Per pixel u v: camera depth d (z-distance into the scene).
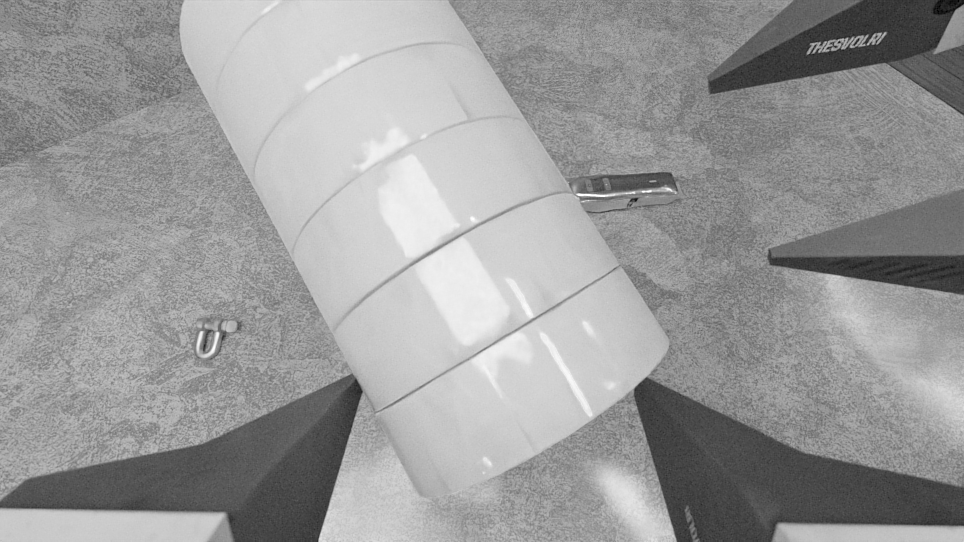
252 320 0.467
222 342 0.456
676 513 0.096
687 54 0.648
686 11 0.688
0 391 0.432
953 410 0.442
